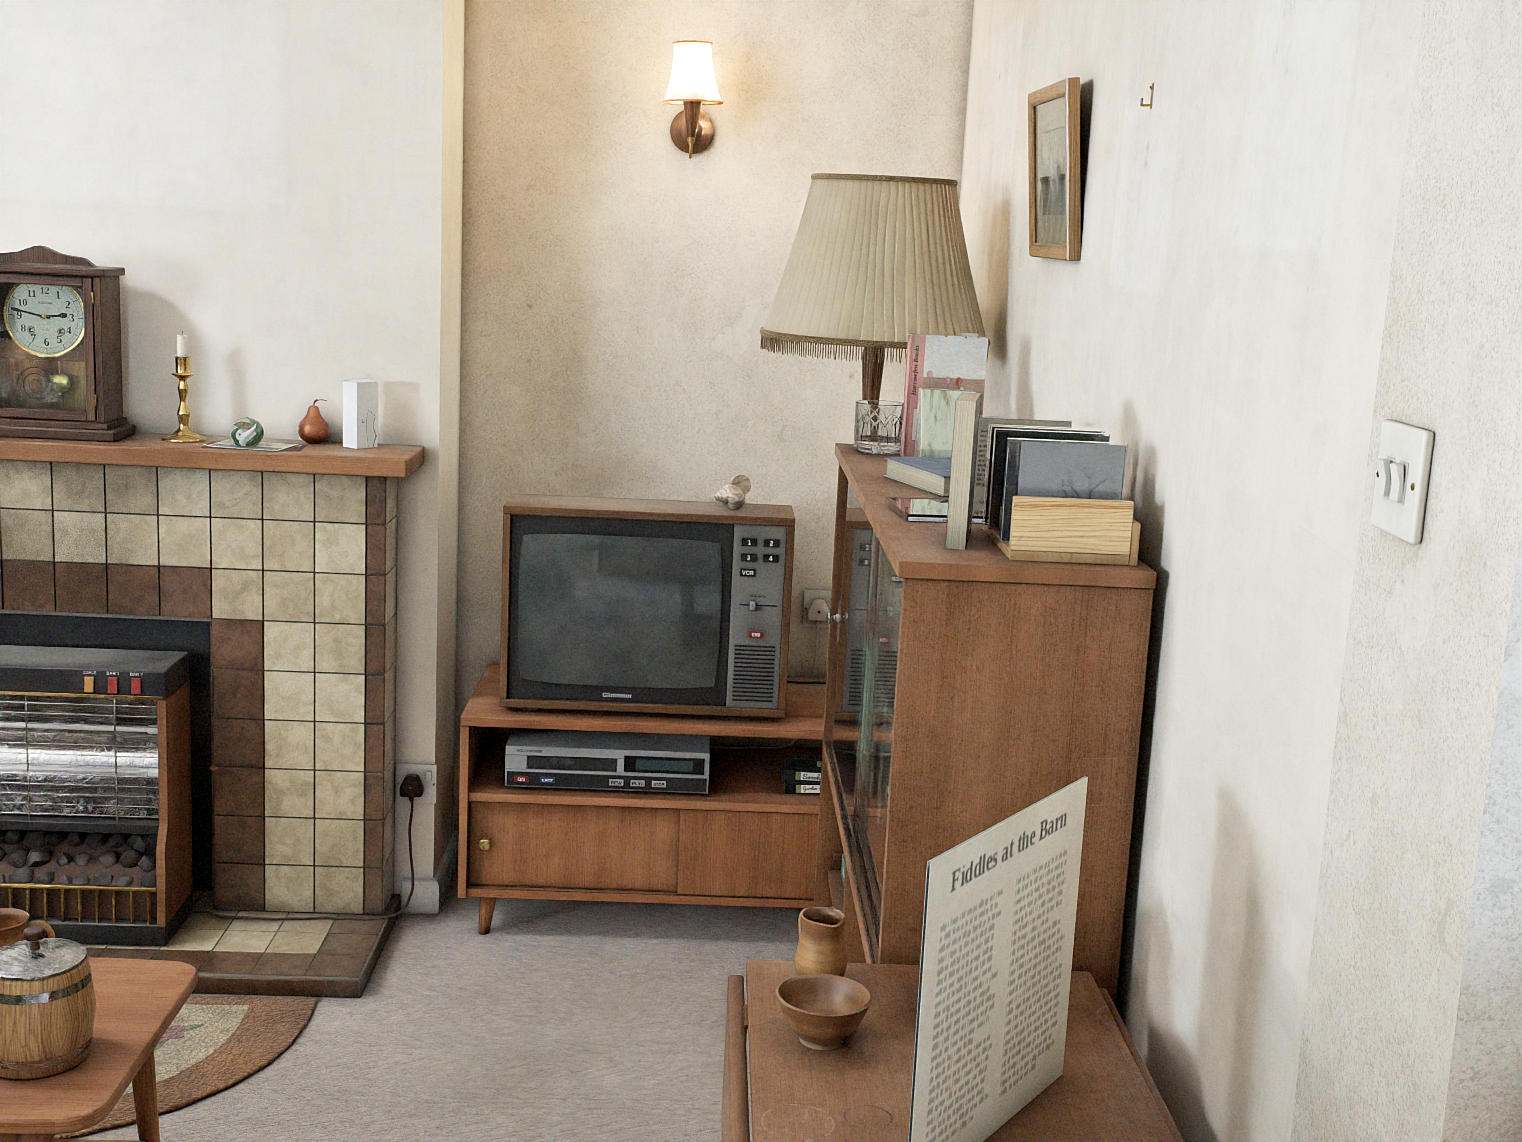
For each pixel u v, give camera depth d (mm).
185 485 3560
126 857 3567
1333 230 1549
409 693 3794
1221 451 1851
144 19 3510
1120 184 2367
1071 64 2734
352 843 3718
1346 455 1493
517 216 3896
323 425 3615
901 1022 1885
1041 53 2995
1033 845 1640
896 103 3869
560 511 3599
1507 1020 1242
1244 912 1713
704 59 3710
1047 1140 1657
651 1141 2980
